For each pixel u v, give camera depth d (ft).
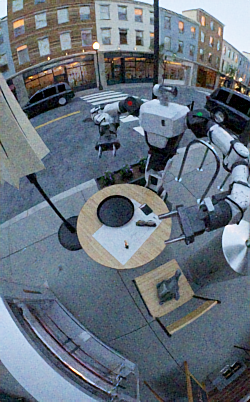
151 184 3.860
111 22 16.181
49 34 12.790
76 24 13.390
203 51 31.812
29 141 2.073
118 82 38.392
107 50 24.530
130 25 18.547
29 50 13.982
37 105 19.494
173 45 28.213
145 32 21.938
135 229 3.034
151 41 27.989
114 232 3.003
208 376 1.551
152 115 2.053
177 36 24.505
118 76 38.157
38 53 16.416
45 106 20.741
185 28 20.847
